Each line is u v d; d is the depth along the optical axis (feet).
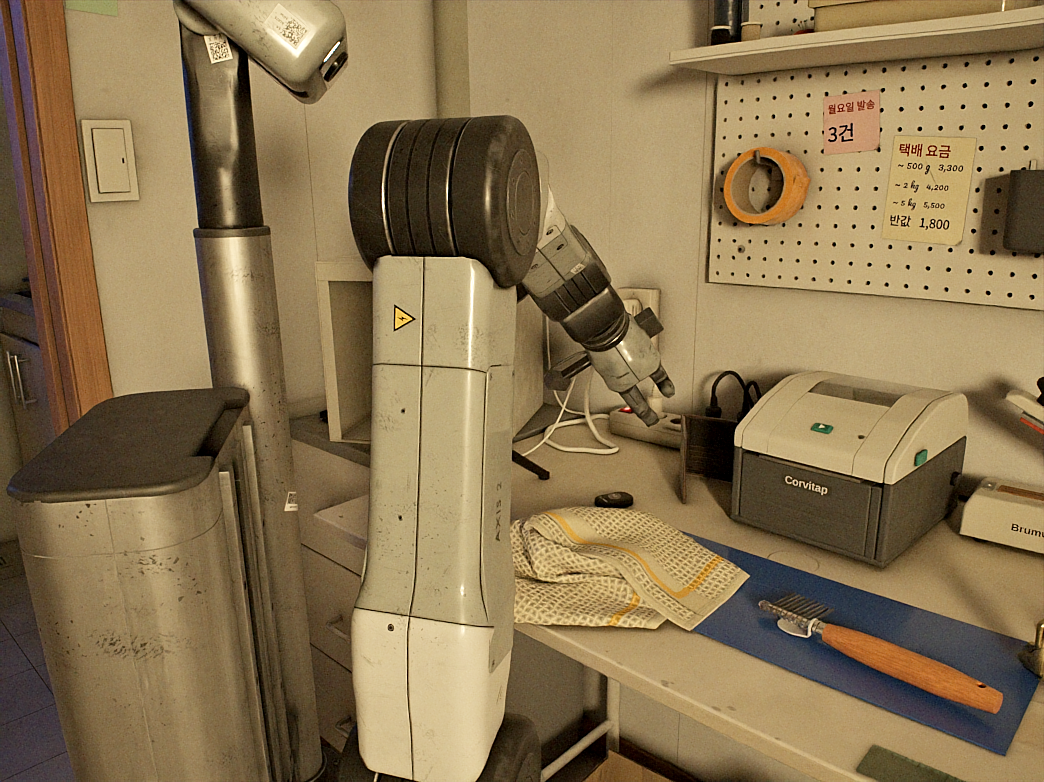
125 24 3.776
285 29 1.531
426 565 1.521
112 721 1.241
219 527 1.297
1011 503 2.833
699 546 2.830
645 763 5.057
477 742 1.539
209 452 1.761
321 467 4.482
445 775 1.553
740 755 4.543
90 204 3.815
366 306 4.645
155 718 1.253
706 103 3.892
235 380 1.845
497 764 1.582
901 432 2.759
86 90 3.706
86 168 3.756
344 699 4.849
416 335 1.494
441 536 1.508
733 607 2.535
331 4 1.551
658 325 2.803
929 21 2.600
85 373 3.899
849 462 2.764
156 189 4.034
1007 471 3.257
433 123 1.488
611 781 4.307
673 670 2.230
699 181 4.003
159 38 3.907
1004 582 2.642
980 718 1.953
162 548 1.190
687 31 3.883
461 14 4.919
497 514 1.597
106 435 1.398
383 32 4.850
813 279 3.692
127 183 3.895
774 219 3.524
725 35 3.226
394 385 1.517
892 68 3.201
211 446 1.758
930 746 1.879
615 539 2.807
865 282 3.465
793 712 2.036
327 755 2.324
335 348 4.311
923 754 1.853
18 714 5.787
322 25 1.543
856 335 3.603
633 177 4.273
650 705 4.966
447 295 1.468
